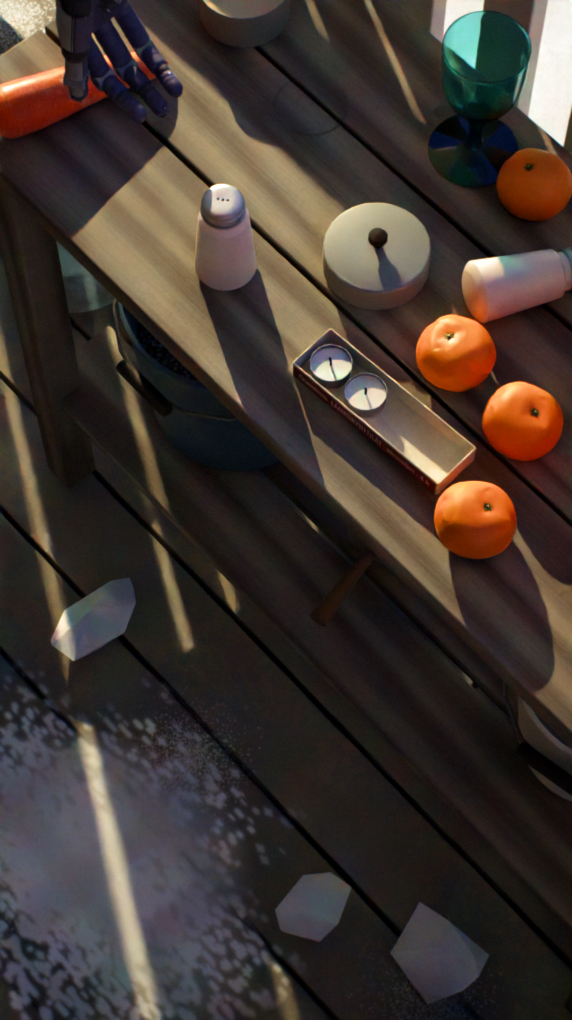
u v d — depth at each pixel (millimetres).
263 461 2394
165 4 2069
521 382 1833
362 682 2297
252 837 2447
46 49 2045
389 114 2009
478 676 2299
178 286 1925
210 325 1907
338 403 1848
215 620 2568
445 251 1941
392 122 2005
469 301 1894
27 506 2638
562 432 1857
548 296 1886
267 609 2335
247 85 2025
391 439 1852
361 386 1860
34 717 2514
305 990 2371
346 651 2313
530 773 2250
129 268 1934
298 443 1853
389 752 2493
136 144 1995
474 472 1840
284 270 1932
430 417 1850
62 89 1971
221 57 2040
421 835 2448
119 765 2485
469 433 1857
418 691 2292
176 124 2005
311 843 2470
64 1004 2363
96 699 2524
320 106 2024
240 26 2015
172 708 2518
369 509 1824
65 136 1999
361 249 1904
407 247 1906
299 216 1958
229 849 2441
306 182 1975
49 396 2434
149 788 2473
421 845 2442
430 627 2325
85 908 2410
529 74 2101
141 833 2449
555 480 1836
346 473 1840
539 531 1814
